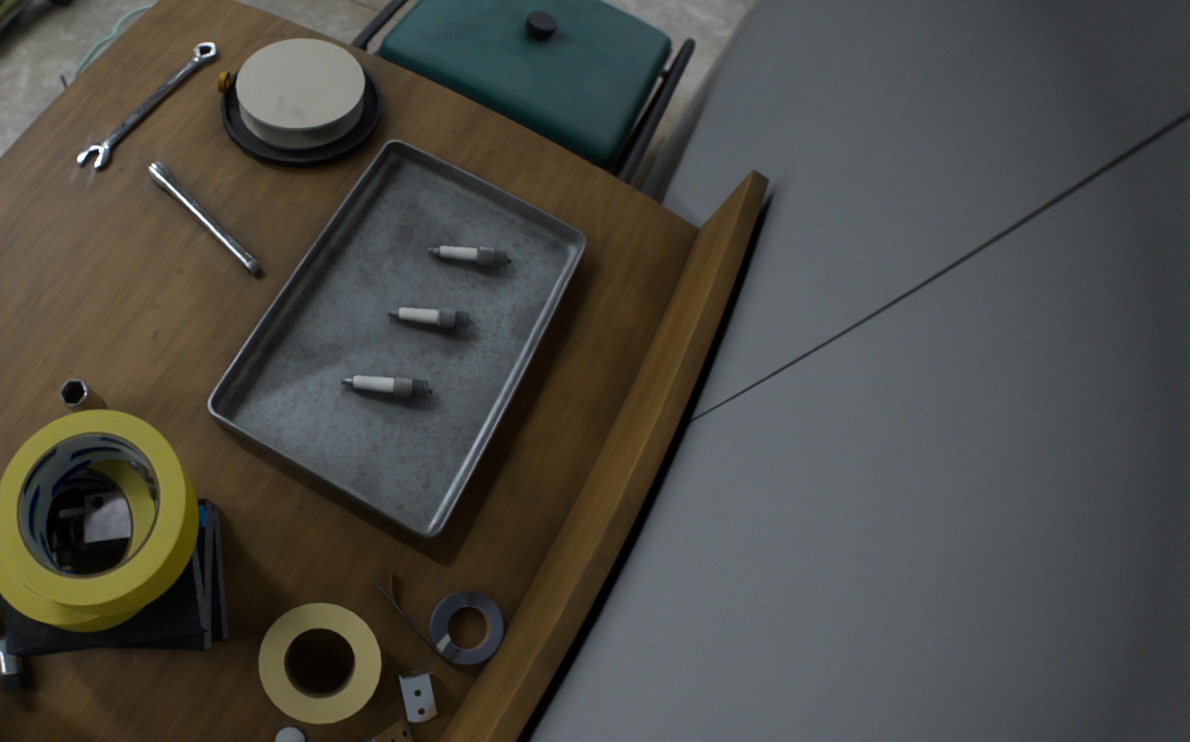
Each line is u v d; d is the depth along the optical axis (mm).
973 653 118
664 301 542
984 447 145
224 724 454
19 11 1706
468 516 494
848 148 347
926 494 163
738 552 266
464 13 1096
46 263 553
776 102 592
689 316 452
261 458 506
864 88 356
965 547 137
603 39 1085
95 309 540
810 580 203
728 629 239
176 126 591
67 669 464
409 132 587
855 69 387
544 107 1033
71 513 371
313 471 478
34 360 529
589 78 1055
